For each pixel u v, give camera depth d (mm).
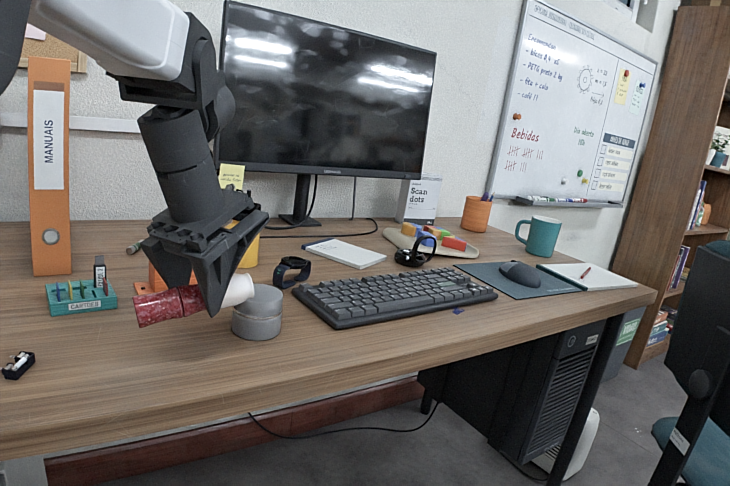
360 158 1083
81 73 872
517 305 849
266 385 503
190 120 410
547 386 986
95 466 1133
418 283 820
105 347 512
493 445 1107
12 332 500
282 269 748
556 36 1590
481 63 1456
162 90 406
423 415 1707
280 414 1434
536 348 1008
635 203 2269
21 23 173
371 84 1049
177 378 482
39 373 442
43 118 592
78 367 466
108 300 593
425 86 1137
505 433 1080
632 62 1923
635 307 1026
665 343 2454
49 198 629
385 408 1709
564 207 1982
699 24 1941
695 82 1985
